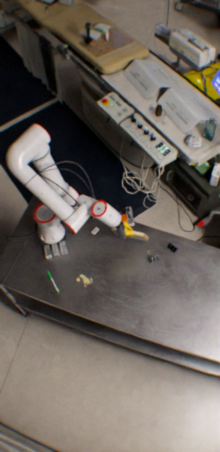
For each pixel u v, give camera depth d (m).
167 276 2.115
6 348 2.759
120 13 4.679
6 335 2.806
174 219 3.255
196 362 2.310
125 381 2.654
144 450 2.414
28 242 2.212
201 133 2.679
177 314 2.016
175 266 2.141
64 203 1.793
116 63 2.926
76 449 2.418
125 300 2.055
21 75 4.091
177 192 3.276
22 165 1.723
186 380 2.650
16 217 3.272
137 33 4.453
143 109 2.784
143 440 2.449
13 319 2.866
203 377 2.656
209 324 1.987
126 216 1.880
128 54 2.978
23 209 3.308
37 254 2.178
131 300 2.054
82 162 3.514
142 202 3.318
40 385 2.635
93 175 3.447
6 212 3.295
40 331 2.825
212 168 2.910
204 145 2.629
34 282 2.101
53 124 3.732
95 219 2.278
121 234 1.911
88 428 2.492
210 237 3.177
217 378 2.649
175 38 2.725
